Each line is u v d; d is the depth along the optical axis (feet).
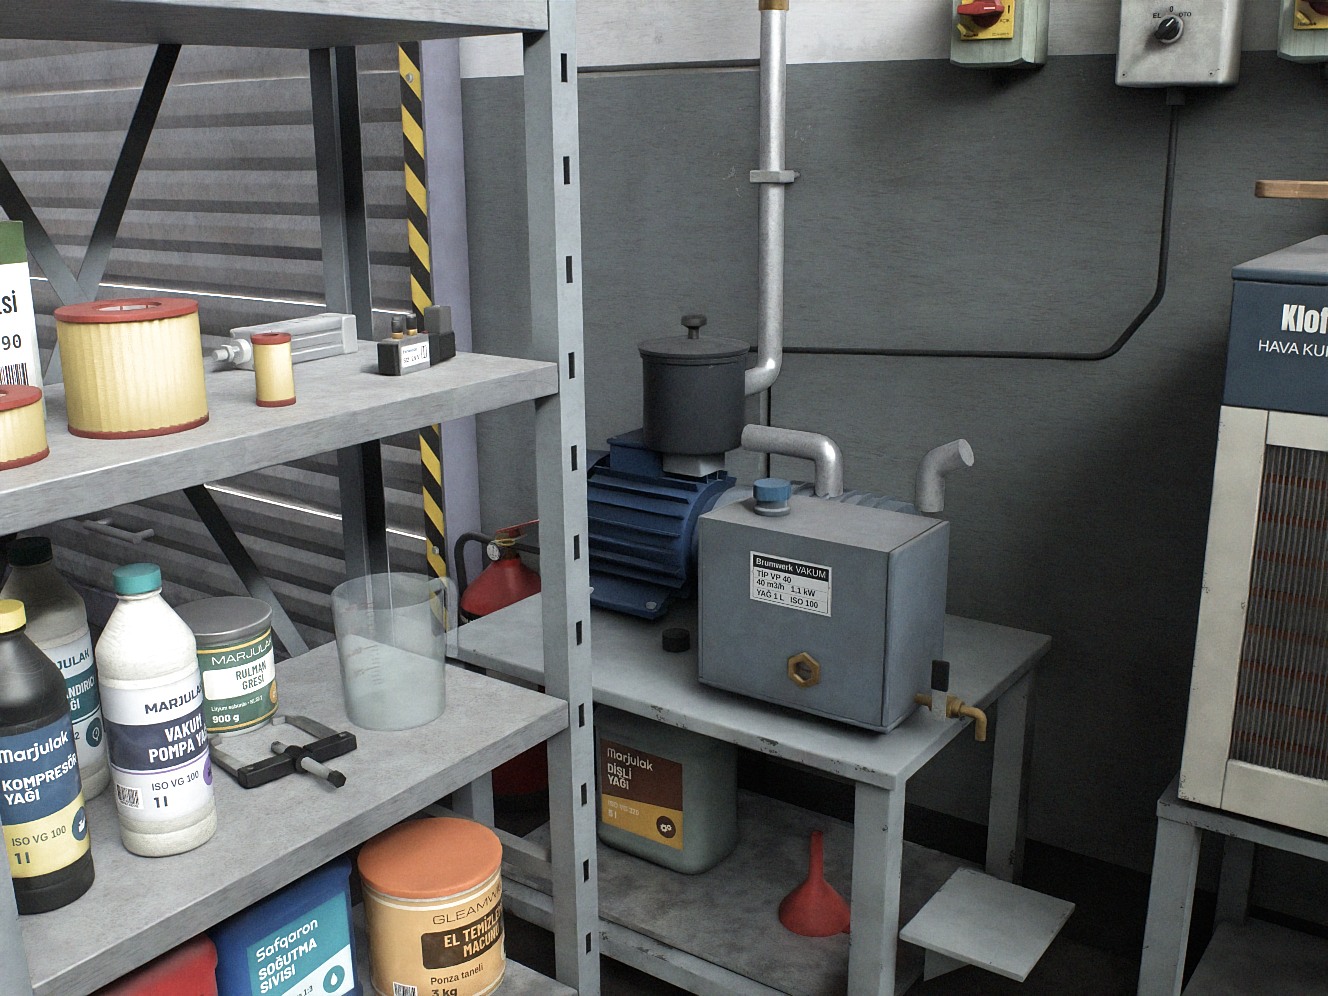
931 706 4.600
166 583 9.489
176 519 9.221
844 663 4.538
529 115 4.307
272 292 8.119
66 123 9.042
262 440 3.513
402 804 4.168
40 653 3.430
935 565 4.623
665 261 6.551
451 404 4.081
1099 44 5.100
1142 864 5.770
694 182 6.347
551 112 4.251
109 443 3.382
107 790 4.157
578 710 4.860
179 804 3.733
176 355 3.464
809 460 6.321
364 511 5.427
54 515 3.050
